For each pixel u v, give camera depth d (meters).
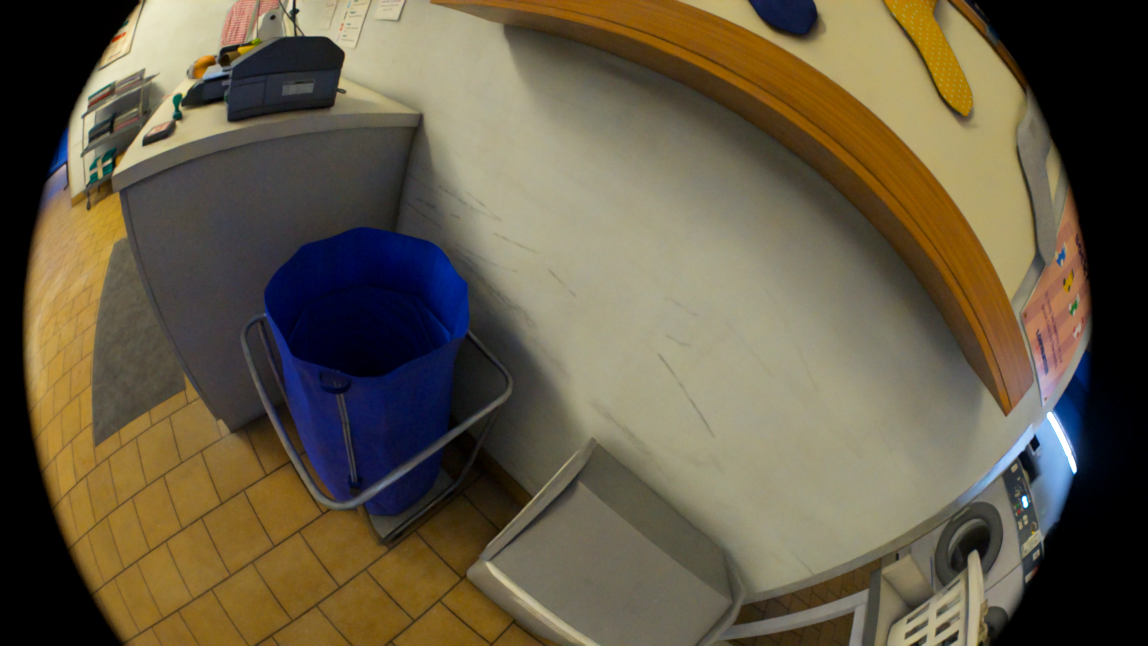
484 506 0.969
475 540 0.877
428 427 0.584
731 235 0.399
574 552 0.417
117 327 0.487
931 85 0.116
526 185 0.555
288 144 0.430
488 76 0.499
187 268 0.369
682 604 0.382
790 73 0.167
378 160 0.643
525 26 0.377
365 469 0.531
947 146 0.142
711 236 0.416
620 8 0.214
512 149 0.540
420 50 0.554
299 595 0.514
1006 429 0.142
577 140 0.468
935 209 0.131
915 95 0.144
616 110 0.413
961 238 0.118
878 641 0.199
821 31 0.186
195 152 0.257
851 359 0.346
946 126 0.129
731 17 0.245
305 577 0.562
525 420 0.817
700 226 0.420
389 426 0.474
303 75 0.375
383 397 0.404
